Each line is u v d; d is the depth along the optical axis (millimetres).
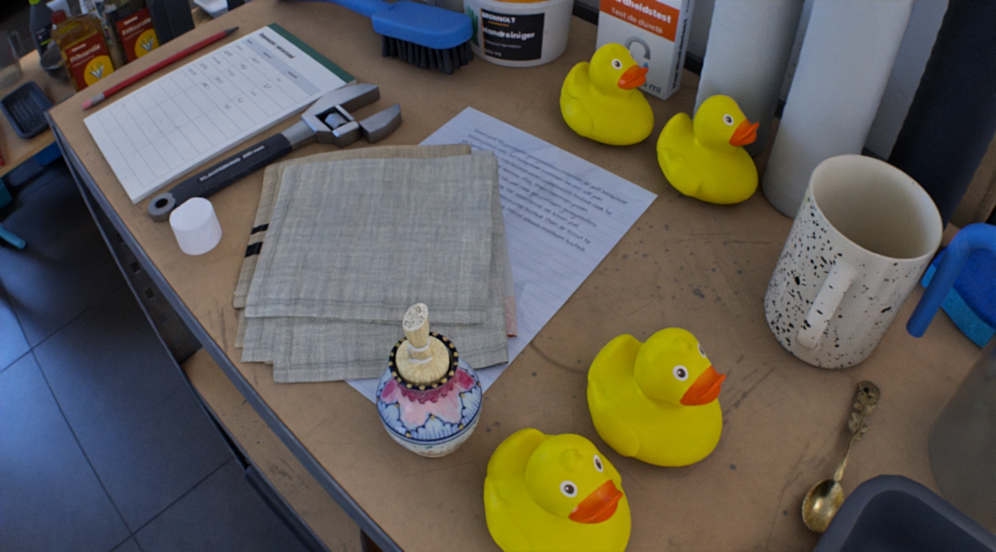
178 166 505
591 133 508
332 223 451
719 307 424
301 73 583
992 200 457
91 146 534
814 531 318
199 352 913
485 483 326
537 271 441
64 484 1240
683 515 336
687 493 344
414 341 299
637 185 495
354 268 425
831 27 369
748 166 466
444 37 539
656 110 555
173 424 1353
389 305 410
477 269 425
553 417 375
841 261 333
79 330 1505
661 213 477
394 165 477
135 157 514
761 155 520
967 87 343
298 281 419
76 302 1561
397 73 588
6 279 1608
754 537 326
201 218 440
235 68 593
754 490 343
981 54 324
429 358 313
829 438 362
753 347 404
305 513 768
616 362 353
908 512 293
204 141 524
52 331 1500
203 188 480
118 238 1705
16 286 1592
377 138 523
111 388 1403
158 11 1582
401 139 528
